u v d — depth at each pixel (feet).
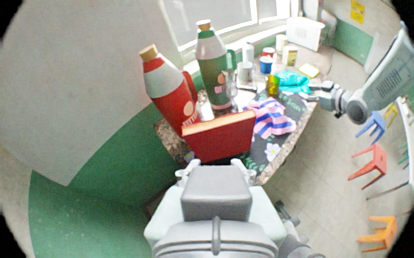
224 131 1.052
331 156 3.145
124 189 2.553
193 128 1.038
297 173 3.309
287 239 1.373
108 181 2.083
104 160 1.810
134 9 0.935
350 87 4.479
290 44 3.068
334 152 3.169
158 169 3.039
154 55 0.893
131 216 2.638
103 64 1.118
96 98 1.274
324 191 2.617
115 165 2.044
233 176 0.207
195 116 1.515
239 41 2.577
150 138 2.334
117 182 2.284
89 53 0.905
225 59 1.384
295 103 1.734
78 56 0.816
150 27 1.230
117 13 0.838
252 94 2.041
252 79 2.276
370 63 3.618
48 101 0.717
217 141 1.167
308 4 2.529
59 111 0.906
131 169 2.399
